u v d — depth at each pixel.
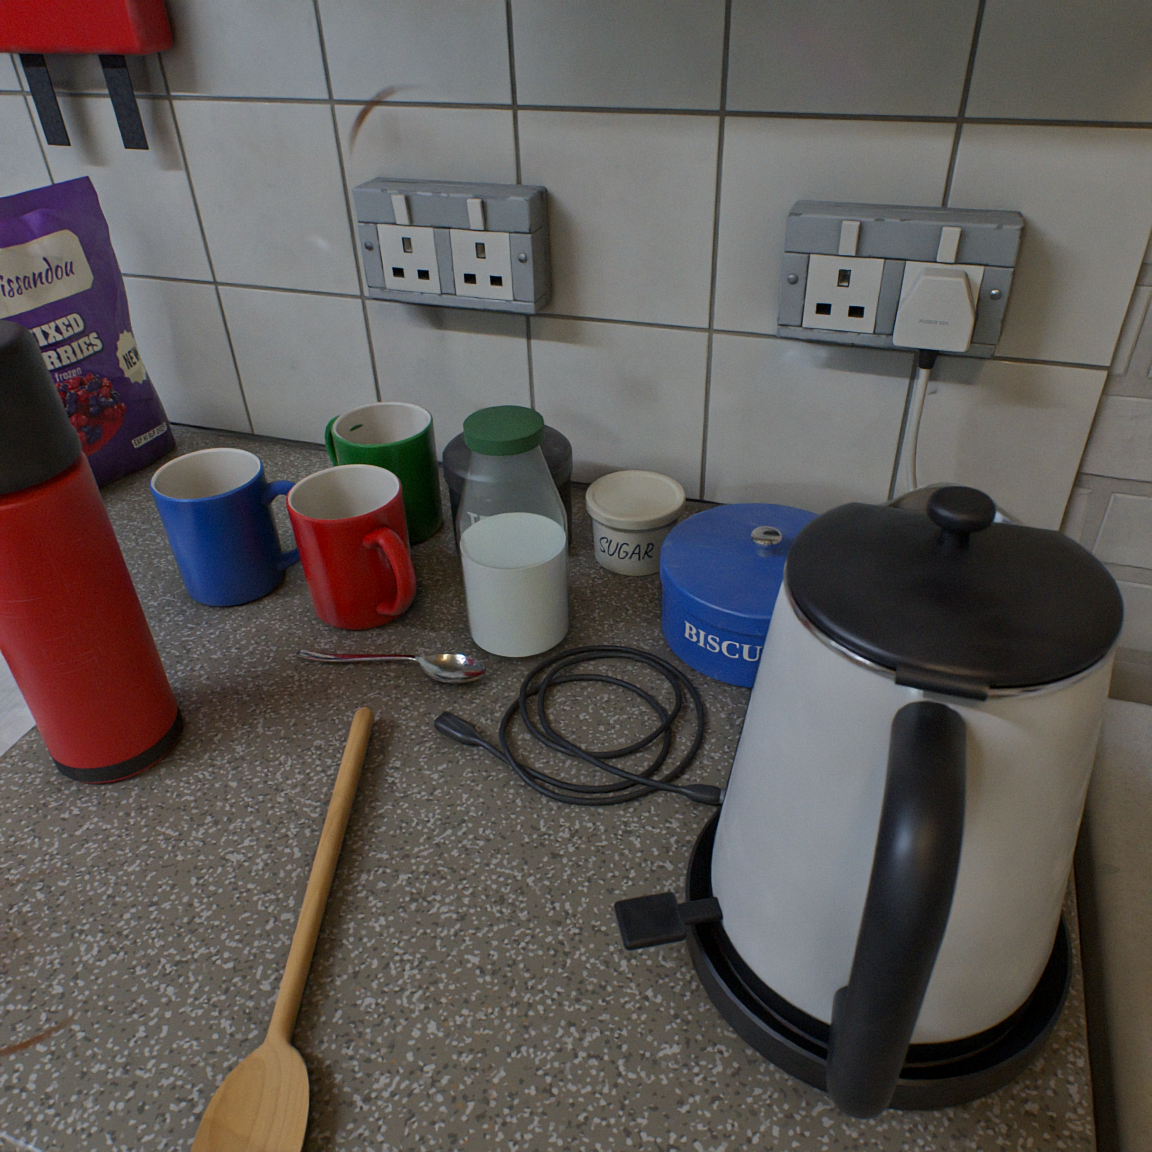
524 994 0.458
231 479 0.739
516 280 0.726
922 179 0.629
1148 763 0.647
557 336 0.782
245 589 0.715
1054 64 0.572
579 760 0.582
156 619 0.712
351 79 0.720
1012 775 0.329
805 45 0.609
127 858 0.532
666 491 0.737
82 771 0.569
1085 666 0.316
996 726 0.318
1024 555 0.353
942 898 0.276
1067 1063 0.424
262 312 0.867
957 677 0.307
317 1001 0.458
